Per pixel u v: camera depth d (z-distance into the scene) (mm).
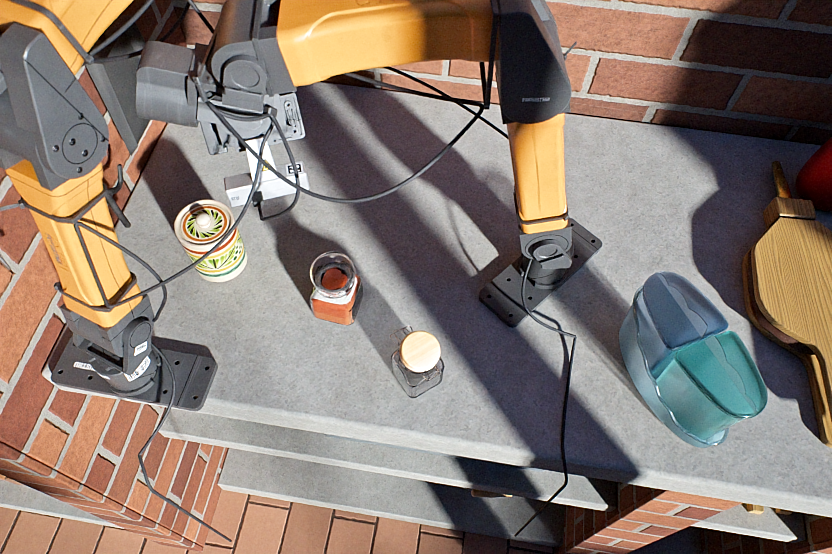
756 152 1023
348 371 813
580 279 892
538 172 672
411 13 502
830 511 760
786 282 848
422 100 1071
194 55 563
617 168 1000
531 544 1546
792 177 997
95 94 839
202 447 1418
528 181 684
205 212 823
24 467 826
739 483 748
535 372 817
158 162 989
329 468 1574
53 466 868
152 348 804
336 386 802
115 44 802
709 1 861
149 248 905
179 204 947
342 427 786
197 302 861
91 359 738
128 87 841
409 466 1146
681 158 1014
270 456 1586
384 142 1020
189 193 958
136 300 690
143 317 718
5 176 698
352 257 904
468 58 533
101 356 733
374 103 1065
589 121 1053
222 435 1169
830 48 892
